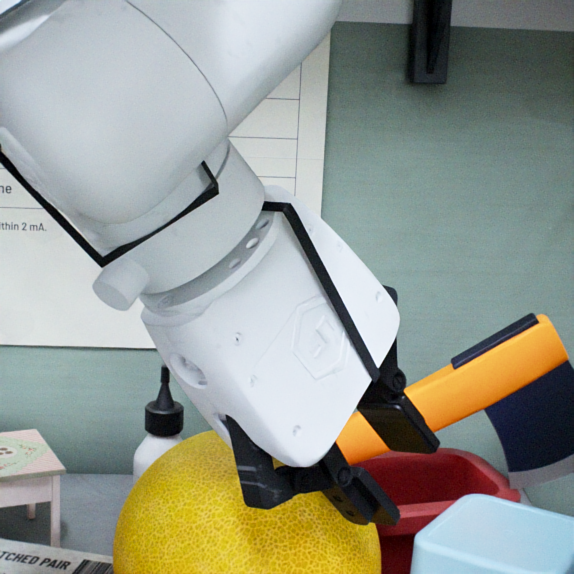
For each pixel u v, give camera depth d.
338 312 0.615
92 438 1.031
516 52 0.973
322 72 0.965
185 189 0.550
